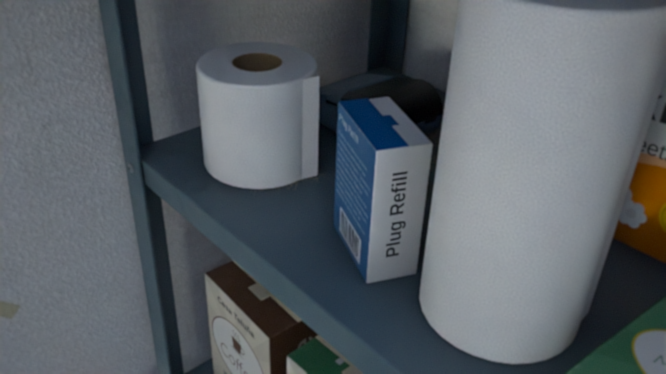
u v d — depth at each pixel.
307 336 0.682
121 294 0.743
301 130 0.562
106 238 0.697
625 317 0.452
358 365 0.438
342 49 0.813
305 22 0.754
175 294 0.800
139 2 0.609
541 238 0.358
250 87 0.522
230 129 0.545
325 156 0.627
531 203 0.348
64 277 0.683
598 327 0.443
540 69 0.311
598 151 0.332
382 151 0.415
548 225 0.353
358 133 0.440
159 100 0.668
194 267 0.802
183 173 0.593
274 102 0.532
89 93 0.614
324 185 0.583
